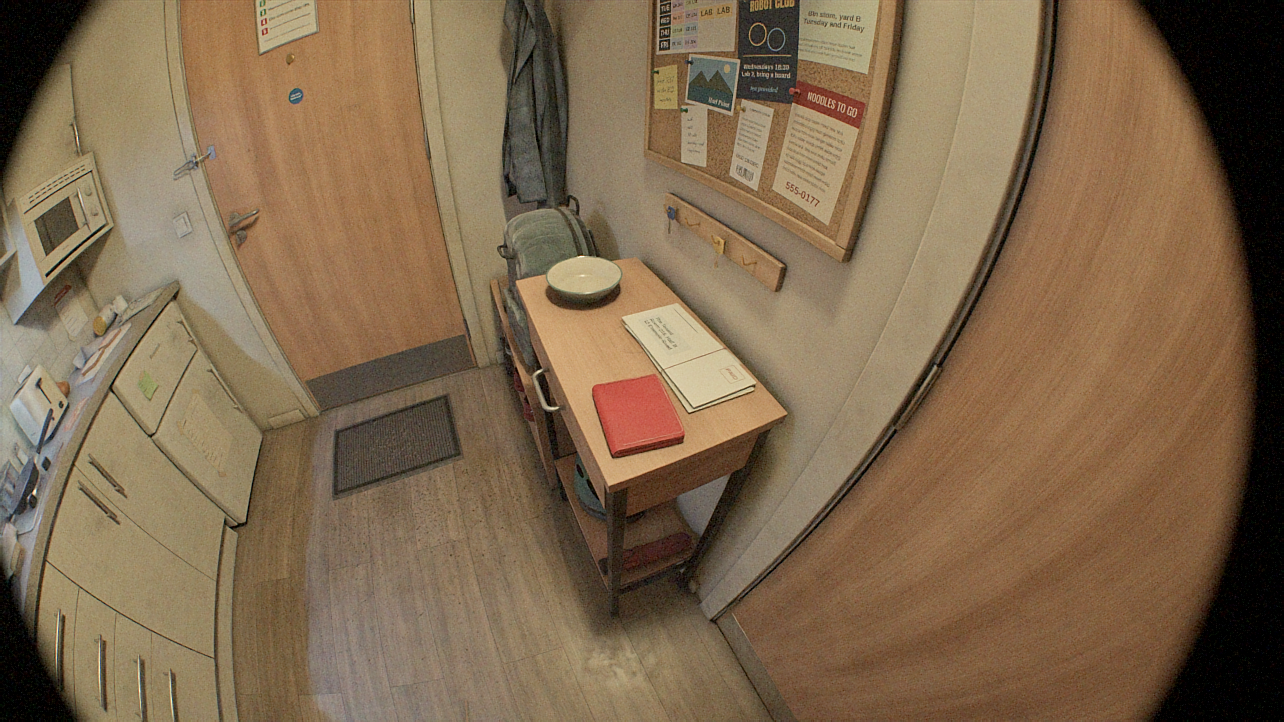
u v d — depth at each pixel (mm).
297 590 939
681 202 612
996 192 177
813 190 360
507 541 1191
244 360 1208
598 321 650
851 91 265
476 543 1177
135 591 359
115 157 401
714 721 765
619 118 735
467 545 1169
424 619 962
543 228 866
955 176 206
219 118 641
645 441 449
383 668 817
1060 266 151
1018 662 174
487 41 940
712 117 466
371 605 965
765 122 383
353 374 1530
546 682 858
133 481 508
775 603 661
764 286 505
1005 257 197
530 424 1523
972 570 259
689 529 1001
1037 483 192
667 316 646
